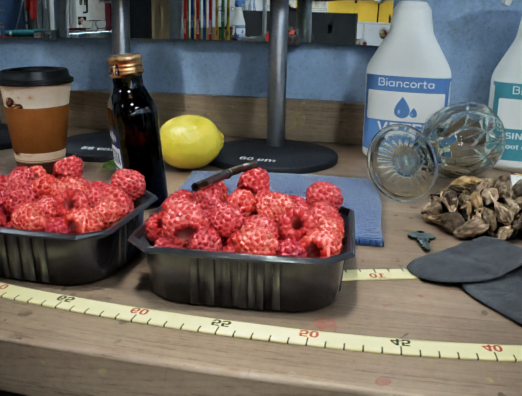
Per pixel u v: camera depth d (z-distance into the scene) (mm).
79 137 835
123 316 366
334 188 441
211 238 373
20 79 627
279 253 370
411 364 325
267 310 383
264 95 906
